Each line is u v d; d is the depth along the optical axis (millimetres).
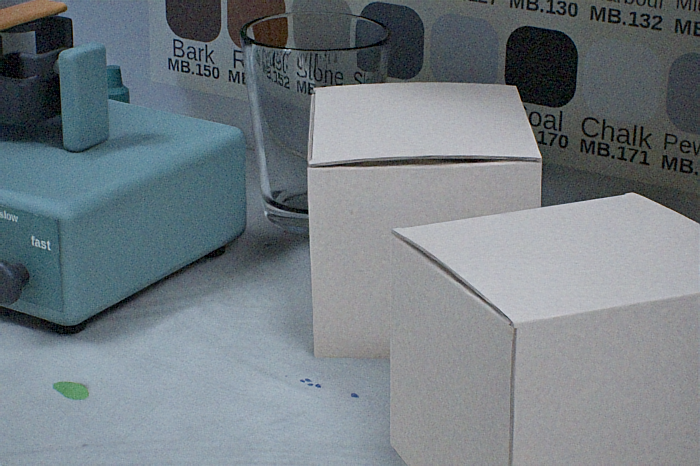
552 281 617
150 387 764
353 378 776
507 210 767
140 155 850
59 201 784
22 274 799
